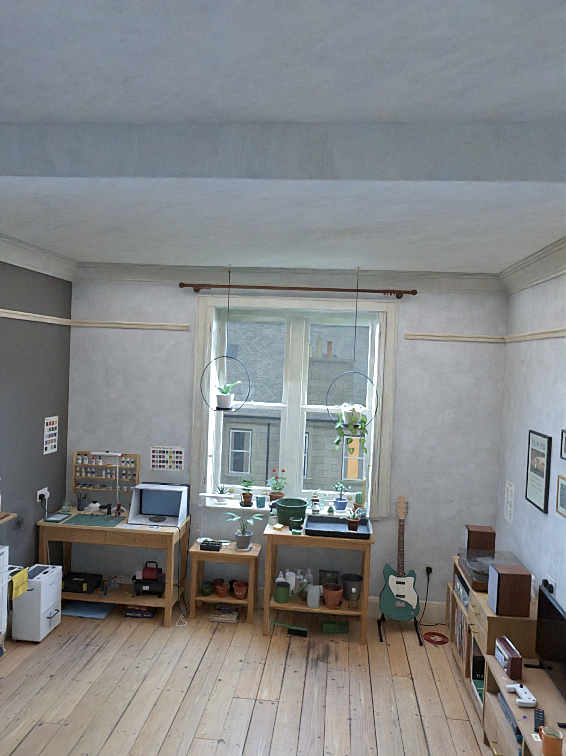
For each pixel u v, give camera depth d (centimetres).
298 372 486.7
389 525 461.6
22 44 130.8
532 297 390.6
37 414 436.1
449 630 442.4
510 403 429.5
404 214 270.8
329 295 460.9
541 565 351.0
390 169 166.0
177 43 127.8
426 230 303.3
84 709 329.2
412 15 114.7
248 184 175.3
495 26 117.4
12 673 362.3
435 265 412.8
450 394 453.8
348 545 417.8
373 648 413.7
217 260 426.5
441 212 265.1
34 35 126.9
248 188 179.5
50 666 372.3
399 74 138.1
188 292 472.2
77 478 486.4
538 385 370.9
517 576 314.4
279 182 172.0
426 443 456.8
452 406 453.9
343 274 450.2
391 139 165.7
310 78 141.5
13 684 350.5
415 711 340.8
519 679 291.5
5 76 146.6
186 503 462.2
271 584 462.9
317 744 307.8
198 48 129.6
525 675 295.6
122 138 173.5
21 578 355.8
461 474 454.8
